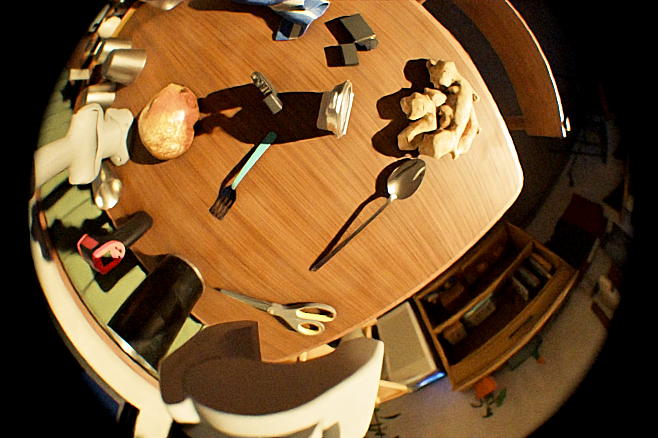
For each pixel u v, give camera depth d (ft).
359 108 0.734
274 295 1.024
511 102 2.723
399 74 0.684
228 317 1.099
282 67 0.664
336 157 0.798
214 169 0.791
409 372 2.564
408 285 1.030
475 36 2.264
